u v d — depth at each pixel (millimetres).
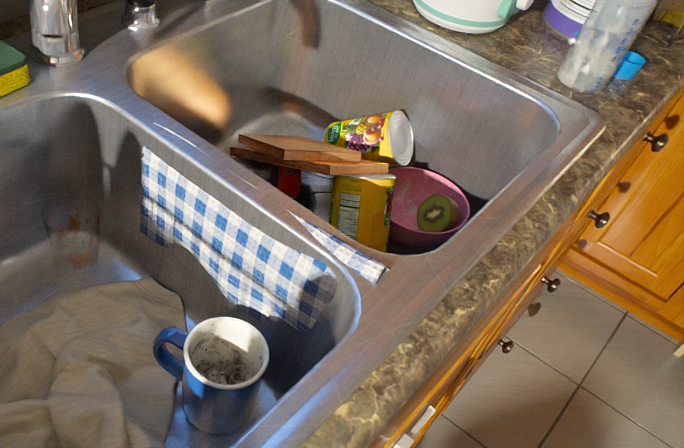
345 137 898
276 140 893
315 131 1016
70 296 735
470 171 877
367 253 568
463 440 1482
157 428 645
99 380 624
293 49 963
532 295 1312
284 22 928
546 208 640
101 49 752
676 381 1658
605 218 1089
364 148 882
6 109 659
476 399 1561
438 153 898
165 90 823
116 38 772
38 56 716
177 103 854
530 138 791
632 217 1604
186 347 609
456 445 1472
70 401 587
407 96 891
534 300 1801
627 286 1695
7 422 568
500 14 845
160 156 663
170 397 669
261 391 692
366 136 877
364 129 881
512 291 770
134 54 752
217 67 876
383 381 483
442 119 871
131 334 693
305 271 584
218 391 588
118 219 781
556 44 881
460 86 832
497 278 569
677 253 1567
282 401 459
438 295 540
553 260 1095
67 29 477
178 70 821
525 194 644
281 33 939
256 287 647
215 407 612
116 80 711
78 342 660
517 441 1494
